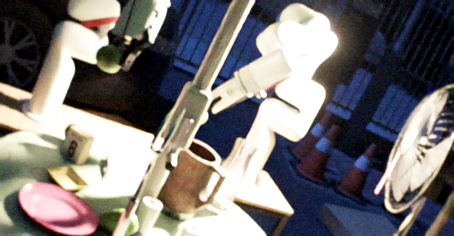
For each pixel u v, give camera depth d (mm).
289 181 4496
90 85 3334
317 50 1913
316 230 3853
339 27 5713
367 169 4797
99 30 1764
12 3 3087
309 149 5113
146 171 1125
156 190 1359
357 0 5633
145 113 4386
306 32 1694
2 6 3084
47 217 1193
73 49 1712
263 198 2057
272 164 4677
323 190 4671
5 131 1650
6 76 3279
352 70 5860
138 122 4151
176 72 5882
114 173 1545
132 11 1318
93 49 1731
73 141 1481
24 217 1158
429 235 2125
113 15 1743
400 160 1749
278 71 1523
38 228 1149
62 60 1713
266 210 2029
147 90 3524
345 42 5765
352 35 5746
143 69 3401
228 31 1249
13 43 3221
